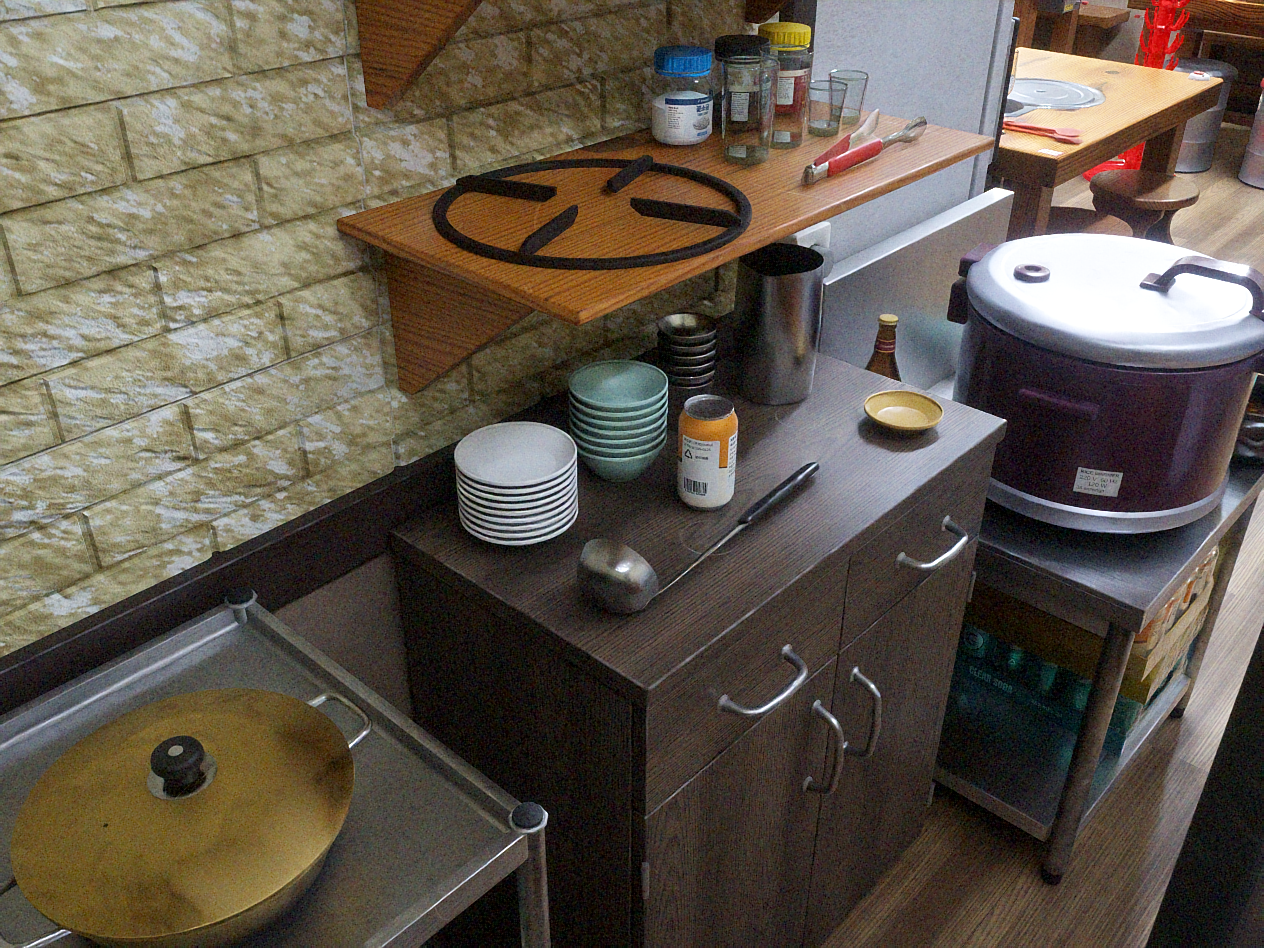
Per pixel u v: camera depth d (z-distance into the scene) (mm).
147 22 924
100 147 931
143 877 788
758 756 1319
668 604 1176
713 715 1199
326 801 857
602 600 1140
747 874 1421
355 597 1322
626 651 1113
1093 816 2056
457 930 1618
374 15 1038
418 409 1291
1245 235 4593
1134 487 1641
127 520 1070
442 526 1293
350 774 887
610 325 1489
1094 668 1986
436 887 853
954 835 2018
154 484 1084
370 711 1025
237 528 1166
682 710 1145
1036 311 1602
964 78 1946
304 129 1061
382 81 1067
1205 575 1913
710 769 1239
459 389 1327
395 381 1261
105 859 798
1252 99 5965
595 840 1252
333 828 842
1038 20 6751
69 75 894
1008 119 3314
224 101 995
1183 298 1630
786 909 1567
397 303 1194
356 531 1260
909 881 1935
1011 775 1983
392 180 1154
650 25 1346
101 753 883
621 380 1385
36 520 1004
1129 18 6414
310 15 1026
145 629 1103
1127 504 1656
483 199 1167
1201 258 1634
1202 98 3664
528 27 1220
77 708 1041
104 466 1033
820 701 1389
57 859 805
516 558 1242
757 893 1468
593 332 1467
